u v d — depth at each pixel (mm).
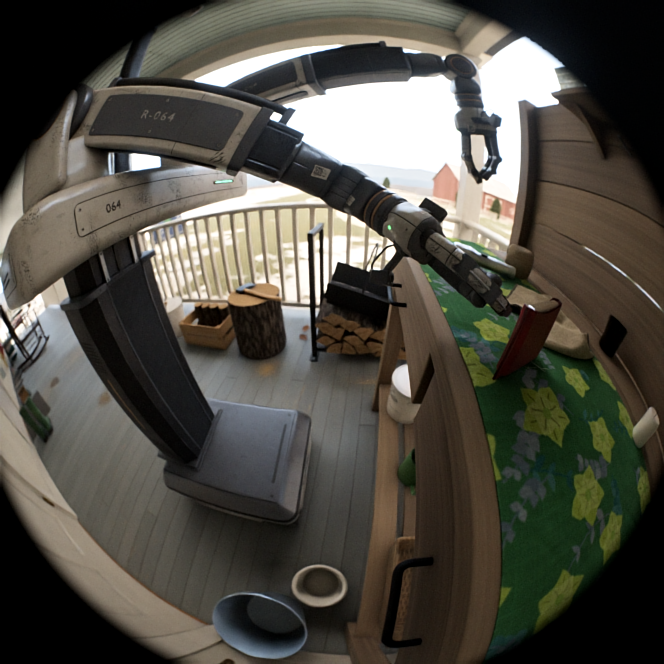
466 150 276
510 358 173
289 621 361
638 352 136
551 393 169
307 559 612
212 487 617
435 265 257
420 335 352
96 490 594
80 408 986
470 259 176
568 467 101
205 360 1500
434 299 322
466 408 172
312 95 273
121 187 144
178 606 287
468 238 1294
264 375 1409
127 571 315
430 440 239
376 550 503
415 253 235
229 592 435
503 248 832
